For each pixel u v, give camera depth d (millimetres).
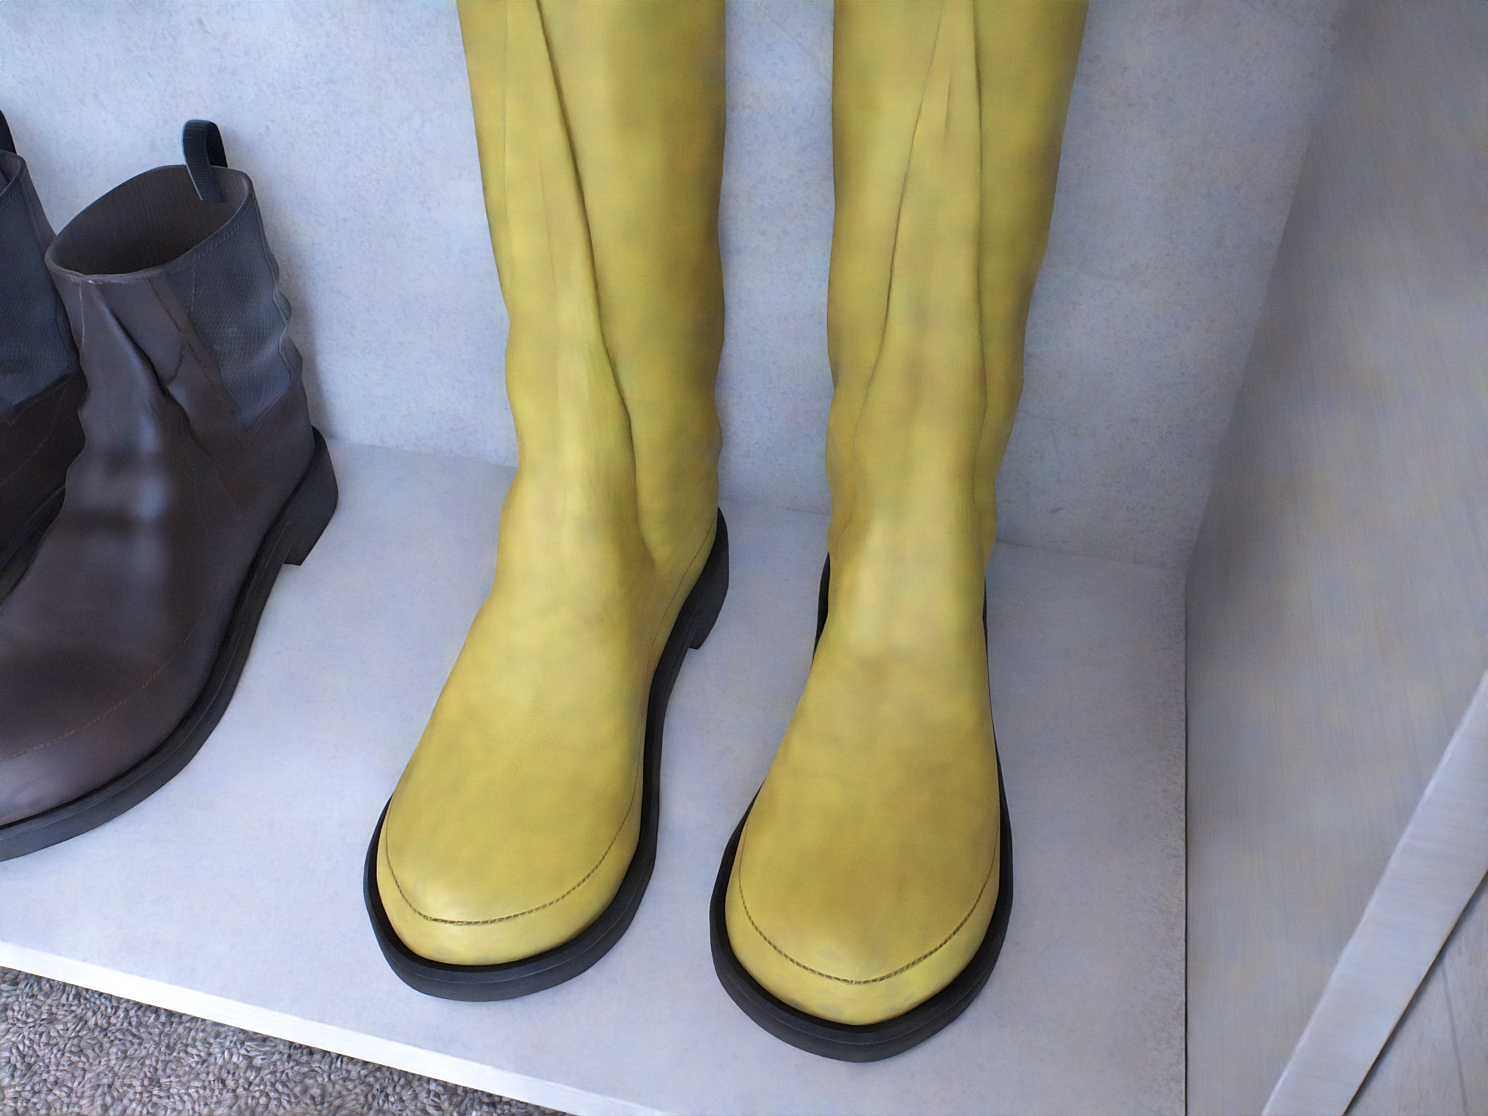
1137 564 683
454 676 532
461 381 723
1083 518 674
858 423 490
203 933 506
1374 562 333
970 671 509
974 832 487
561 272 464
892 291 450
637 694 537
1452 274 307
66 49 655
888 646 508
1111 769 571
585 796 496
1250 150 539
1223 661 527
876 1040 442
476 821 480
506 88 426
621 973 492
